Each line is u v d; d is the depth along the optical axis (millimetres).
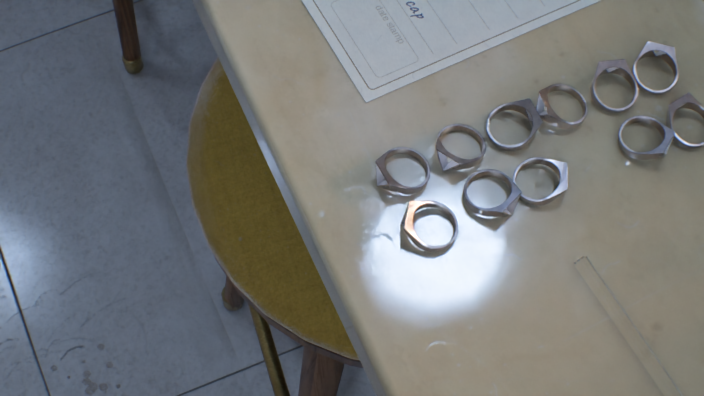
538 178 429
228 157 725
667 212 424
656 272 413
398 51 451
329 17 458
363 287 406
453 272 410
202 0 462
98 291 1365
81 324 1345
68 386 1310
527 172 430
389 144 433
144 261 1386
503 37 456
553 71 451
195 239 1401
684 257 416
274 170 444
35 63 1509
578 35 459
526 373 394
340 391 1321
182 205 1422
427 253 413
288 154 429
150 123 1473
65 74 1502
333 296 422
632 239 419
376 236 415
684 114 444
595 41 458
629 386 393
